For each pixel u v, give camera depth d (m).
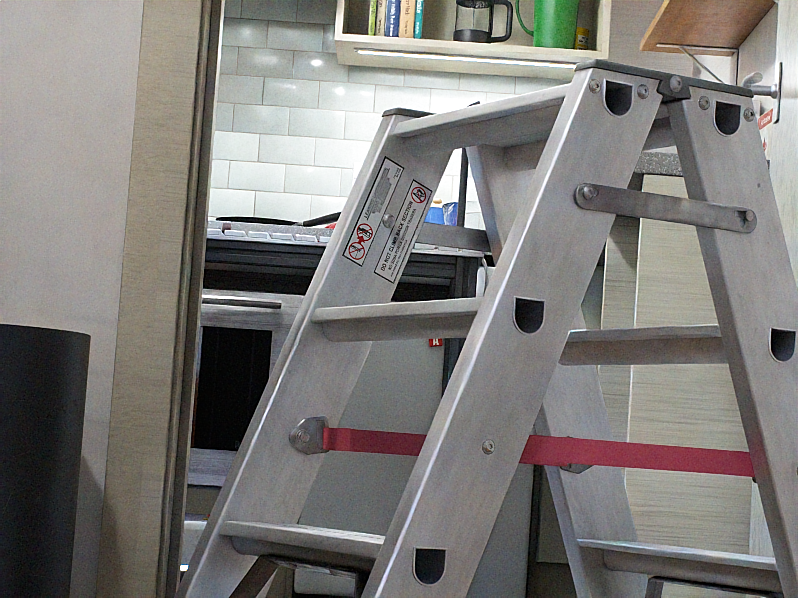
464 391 1.874
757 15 4.341
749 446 2.071
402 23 5.223
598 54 5.150
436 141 2.246
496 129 2.138
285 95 5.466
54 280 2.295
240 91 5.467
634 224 3.909
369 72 5.471
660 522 3.297
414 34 5.227
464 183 4.451
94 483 2.276
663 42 4.673
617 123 1.973
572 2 5.254
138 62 2.316
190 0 2.307
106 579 2.251
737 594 3.288
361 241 2.273
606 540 2.409
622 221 3.909
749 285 2.047
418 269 3.964
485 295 1.918
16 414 2.059
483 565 4.750
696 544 3.294
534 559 4.820
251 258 3.967
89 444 2.280
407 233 2.303
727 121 2.064
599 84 1.959
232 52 5.475
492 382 1.890
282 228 4.812
